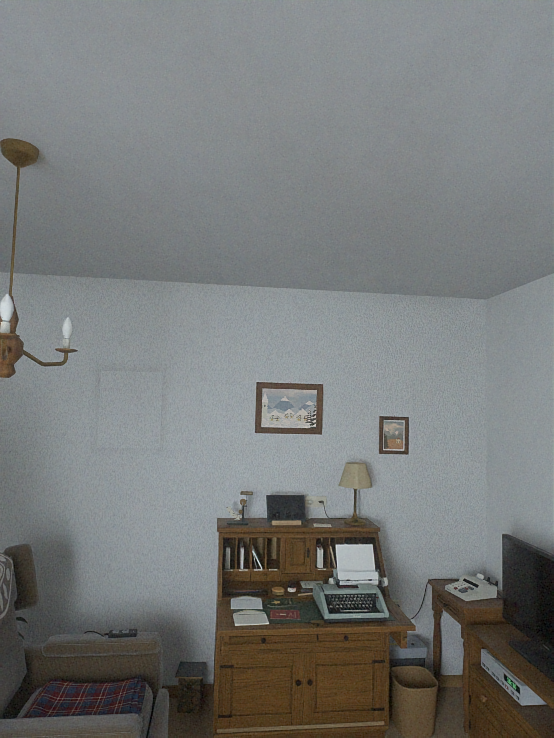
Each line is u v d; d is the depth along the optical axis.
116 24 1.037
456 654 3.282
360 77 1.181
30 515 3.028
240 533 2.899
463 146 1.476
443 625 3.285
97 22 1.033
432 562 3.304
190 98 1.281
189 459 3.162
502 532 3.180
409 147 1.490
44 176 1.752
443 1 0.955
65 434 3.083
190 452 3.165
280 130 1.418
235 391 3.225
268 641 2.669
